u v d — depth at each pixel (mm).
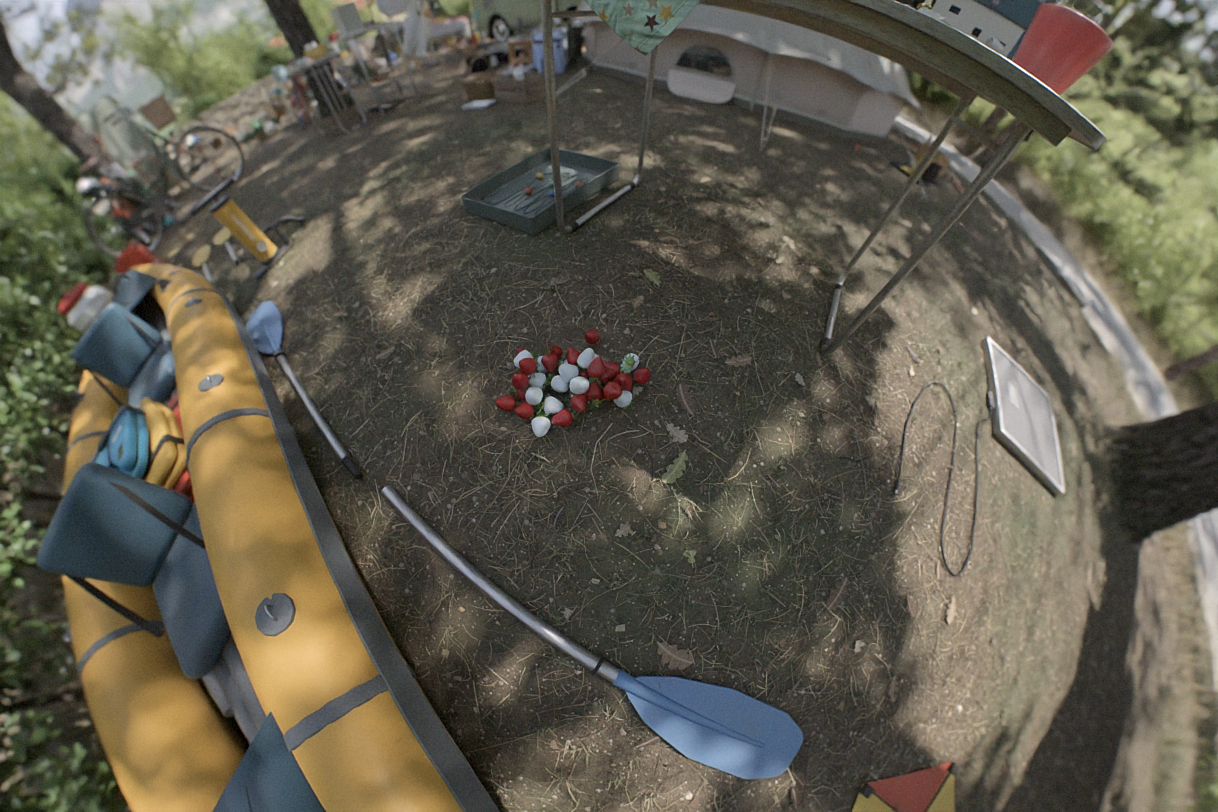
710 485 612
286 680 207
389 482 580
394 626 462
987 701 363
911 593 508
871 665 449
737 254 910
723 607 516
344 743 194
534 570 534
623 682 430
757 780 361
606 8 266
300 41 1329
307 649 246
